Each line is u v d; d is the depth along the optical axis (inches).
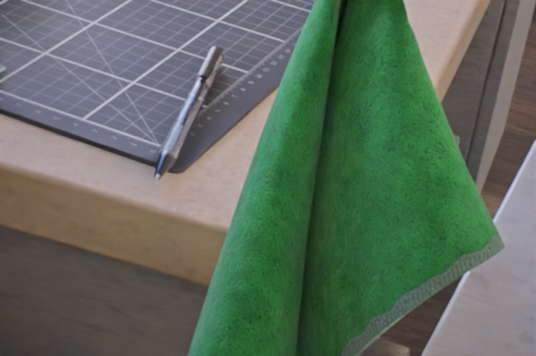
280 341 18.83
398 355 39.44
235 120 27.88
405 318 75.96
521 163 93.93
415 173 18.25
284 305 18.84
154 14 31.78
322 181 19.32
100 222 25.19
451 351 21.21
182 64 29.74
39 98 27.43
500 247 18.31
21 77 28.08
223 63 30.09
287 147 18.79
